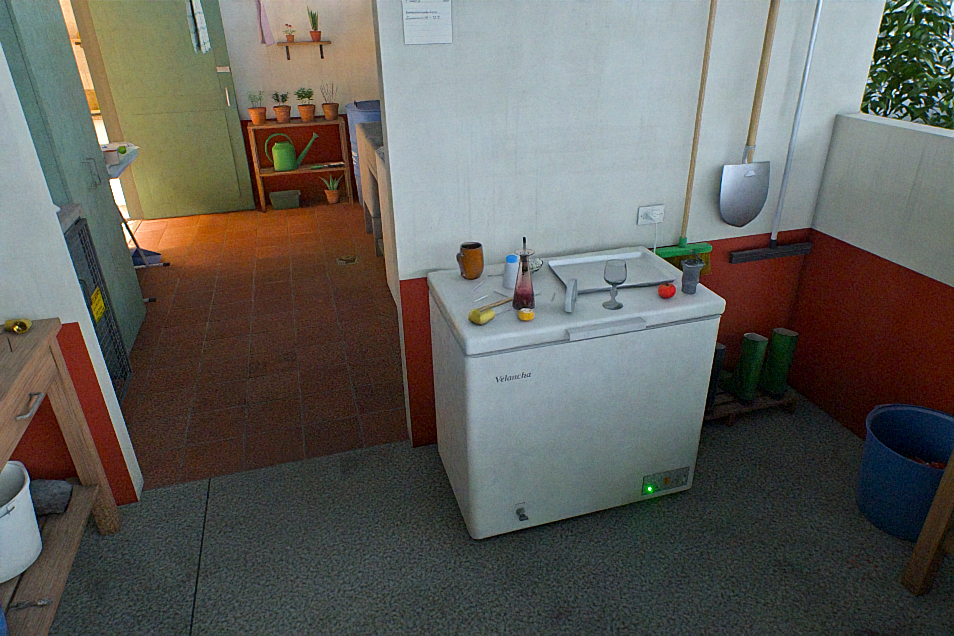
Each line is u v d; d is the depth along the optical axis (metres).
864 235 2.636
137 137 5.474
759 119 2.498
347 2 5.631
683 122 2.497
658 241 2.702
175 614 2.049
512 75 2.227
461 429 2.136
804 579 2.134
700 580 2.137
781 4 2.404
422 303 2.503
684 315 2.080
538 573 2.173
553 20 2.187
